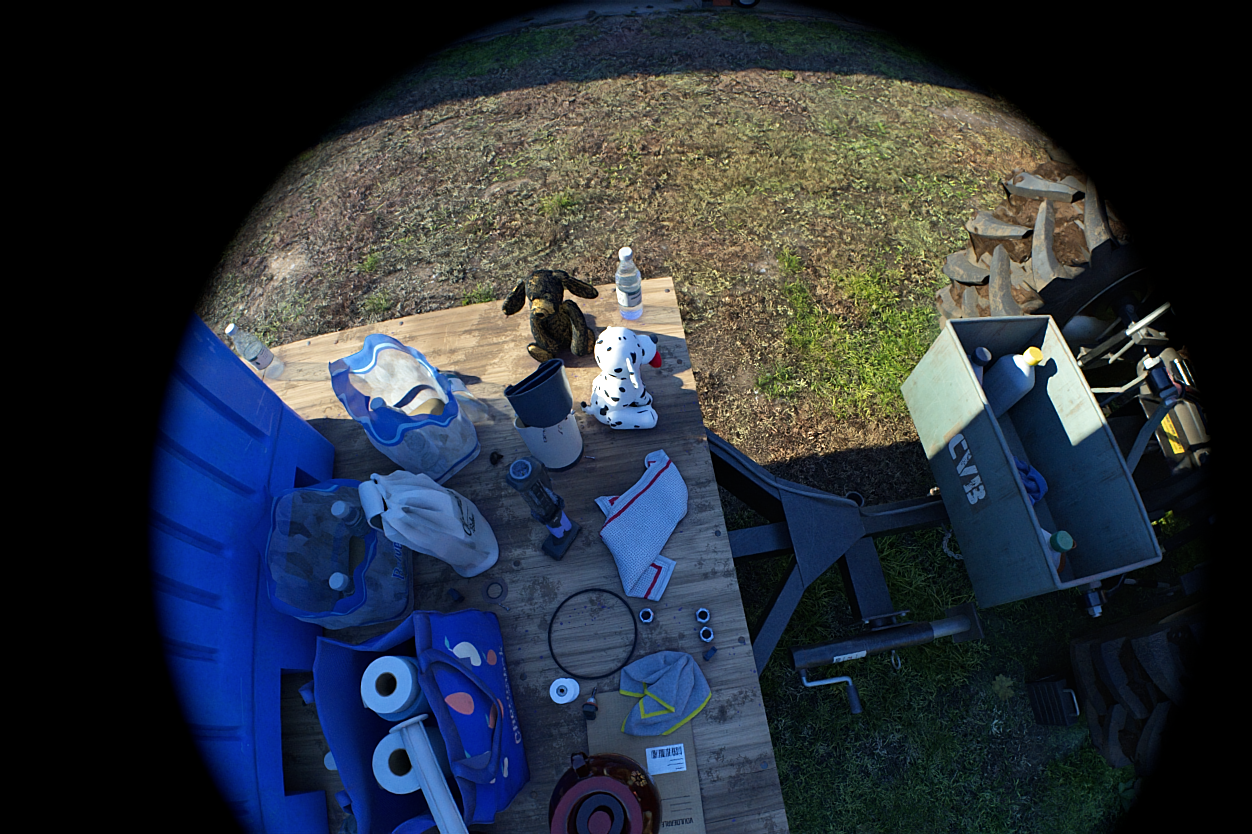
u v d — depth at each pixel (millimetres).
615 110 2509
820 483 1739
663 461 1099
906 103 2674
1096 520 957
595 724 919
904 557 1645
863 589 1186
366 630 967
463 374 1182
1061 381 992
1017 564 880
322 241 2123
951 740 1452
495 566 1021
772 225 2184
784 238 2156
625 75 2654
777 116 2523
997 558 937
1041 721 1441
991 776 1415
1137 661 999
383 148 2404
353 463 1094
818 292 2037
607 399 1066
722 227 2169
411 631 719
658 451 1109
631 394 1048
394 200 2219
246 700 682
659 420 1150
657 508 1056
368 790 667
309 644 892
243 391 770
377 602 887
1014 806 1383
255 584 758
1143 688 976
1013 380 1036
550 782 884
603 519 1063
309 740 886
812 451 1784
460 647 764
